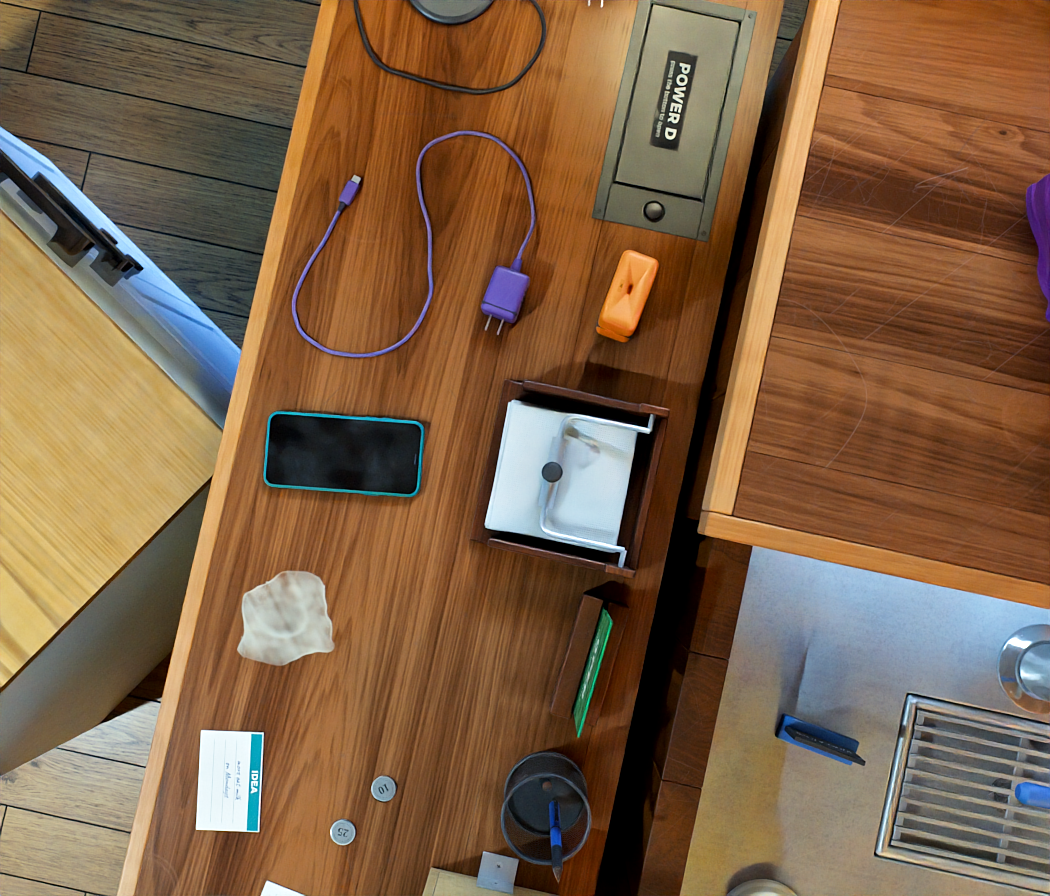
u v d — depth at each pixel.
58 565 1.259
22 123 2.073
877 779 1.232
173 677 1.178
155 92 2.075
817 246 0.968
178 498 1.261
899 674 1.236
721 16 1.205
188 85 2.076
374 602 1.181
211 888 1.169
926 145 0.971
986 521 0.959
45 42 2.079
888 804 1.230
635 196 1.196
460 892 1.116
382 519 1.184
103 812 2.023
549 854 1.100
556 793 1.170
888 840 1.229
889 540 0.958
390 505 1.185
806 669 1.237
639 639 1.179
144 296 1.656
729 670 1.237
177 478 1.262
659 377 1.190
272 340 1.192
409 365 1.191
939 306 0.966
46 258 1.273
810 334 0.965
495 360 1.191
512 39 1.204
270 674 1.178
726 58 1.202
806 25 1.003
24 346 1.268
